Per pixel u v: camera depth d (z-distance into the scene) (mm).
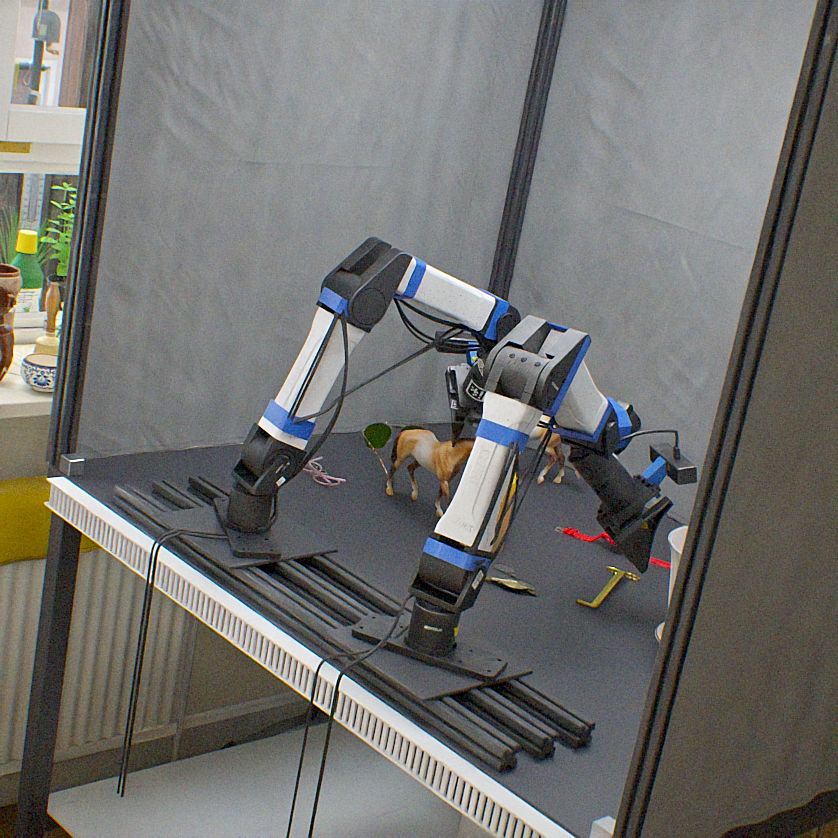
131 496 2472
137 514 2463
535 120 3051
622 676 2254
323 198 2818
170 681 3237
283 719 3647
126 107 2500
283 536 2413
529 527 2744
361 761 3148
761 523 1721
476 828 2549
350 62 2755
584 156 3004
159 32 2491
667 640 1718
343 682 2091
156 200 2591
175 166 2594
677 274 2870
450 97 2939
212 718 3501
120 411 2685
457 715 1990
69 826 2762
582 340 2123
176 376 2738
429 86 2898
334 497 2710
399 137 2886
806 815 2058
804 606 1842
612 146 2961
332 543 2519
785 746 1916
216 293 2737
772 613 1792
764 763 1904
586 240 3024
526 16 2991
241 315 2782
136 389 2695
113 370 2648
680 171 2851
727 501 1652
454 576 2080
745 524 1696
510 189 3101
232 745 3417
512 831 1870
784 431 1688
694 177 2829
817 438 1730
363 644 2116
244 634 2219
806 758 1965
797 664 1872
